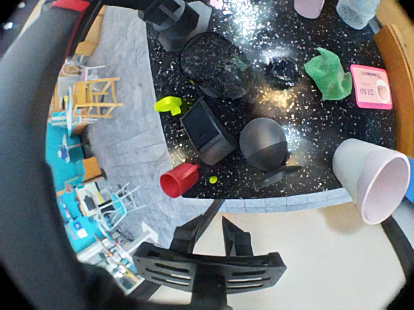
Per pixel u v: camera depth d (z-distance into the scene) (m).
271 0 0.202
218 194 0.416
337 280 0.086
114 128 2.007
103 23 1.822
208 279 0.081
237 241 0.123
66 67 2.216
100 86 2.070
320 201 0.912
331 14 0.138
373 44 0.098
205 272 0.085
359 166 0.135
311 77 0.234
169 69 0.392
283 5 0.195
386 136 0.149
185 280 0.087
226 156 0.376
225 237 0.162
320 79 0.201
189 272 0.086
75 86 1.139
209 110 0.347
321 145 0.259
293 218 0.324
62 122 2.403
